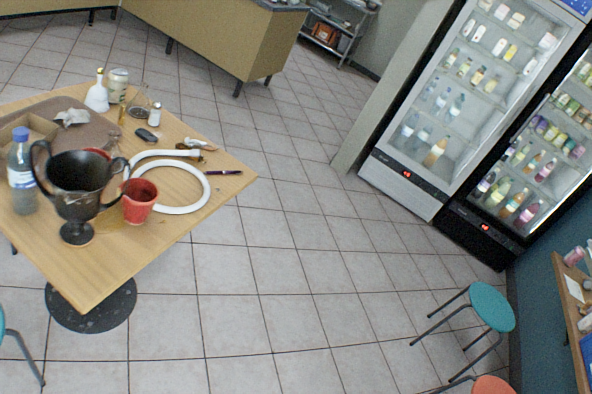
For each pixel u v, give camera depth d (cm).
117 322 137.0
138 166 101.9
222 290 170.4
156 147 111.3
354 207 267.6
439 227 283.9
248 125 293.3
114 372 123.2
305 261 206.9
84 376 117.4
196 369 137.4
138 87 270.1
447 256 270.0
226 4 277.0
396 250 249.4
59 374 113.8
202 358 142.0
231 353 148.6
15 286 128.6
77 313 132.0
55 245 73.3
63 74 243.6
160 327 144.2
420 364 183.0
